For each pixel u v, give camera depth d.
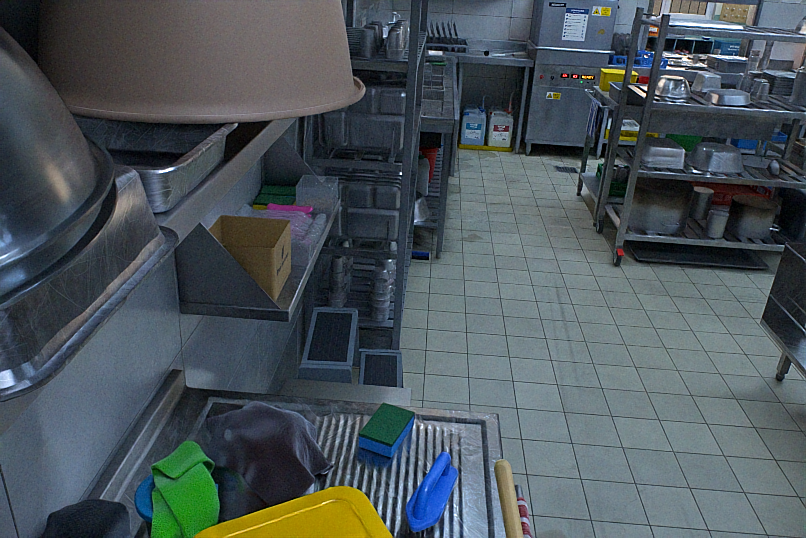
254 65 0.704
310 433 1.200
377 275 3.037
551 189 5.572
